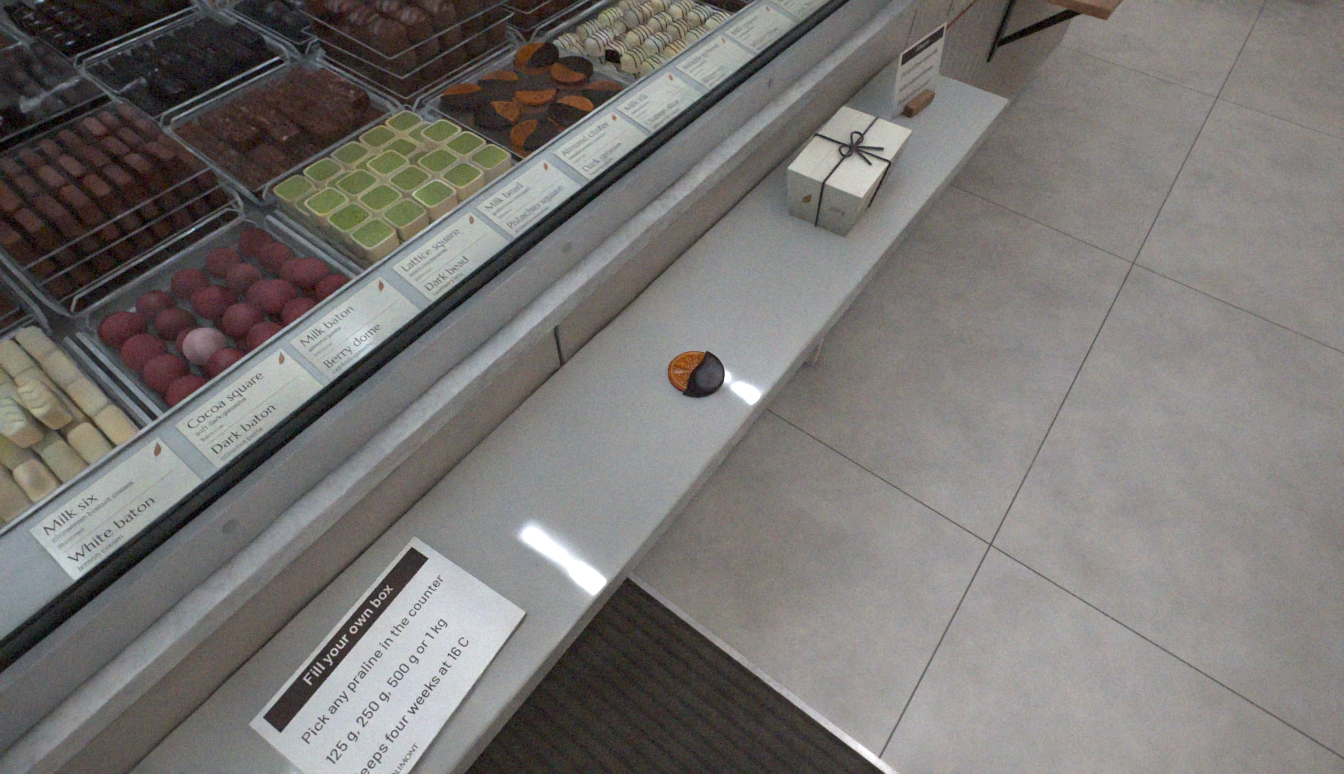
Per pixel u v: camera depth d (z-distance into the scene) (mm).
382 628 455
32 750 346
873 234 692
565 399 573
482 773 1023
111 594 357
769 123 668
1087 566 1215
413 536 502
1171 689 1095
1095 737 1054
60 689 353
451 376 487
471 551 495
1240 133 1981
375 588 471
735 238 687
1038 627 1152
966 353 1497
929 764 1032
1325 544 1240
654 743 1048
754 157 703
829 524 1262
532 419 561
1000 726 1063
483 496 521
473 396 496
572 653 1126
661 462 539
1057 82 2133
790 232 693
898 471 1327
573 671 1110
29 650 340
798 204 689
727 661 1120
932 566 1215
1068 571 1210
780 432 1378
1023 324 1547
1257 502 1289
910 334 1528
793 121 737
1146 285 1620
